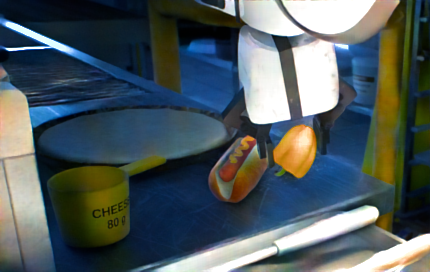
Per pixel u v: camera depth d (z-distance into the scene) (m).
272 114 0.624
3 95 0.448
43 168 0.788
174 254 0.598
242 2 0.532
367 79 3.724
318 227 0.577
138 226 0.650
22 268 0.497
